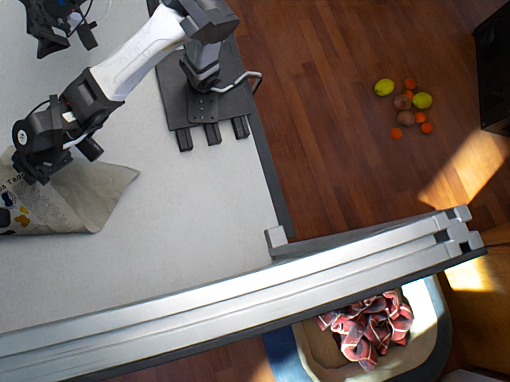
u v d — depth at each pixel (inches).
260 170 41.63
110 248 36.95
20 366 12.76
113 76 28.64
